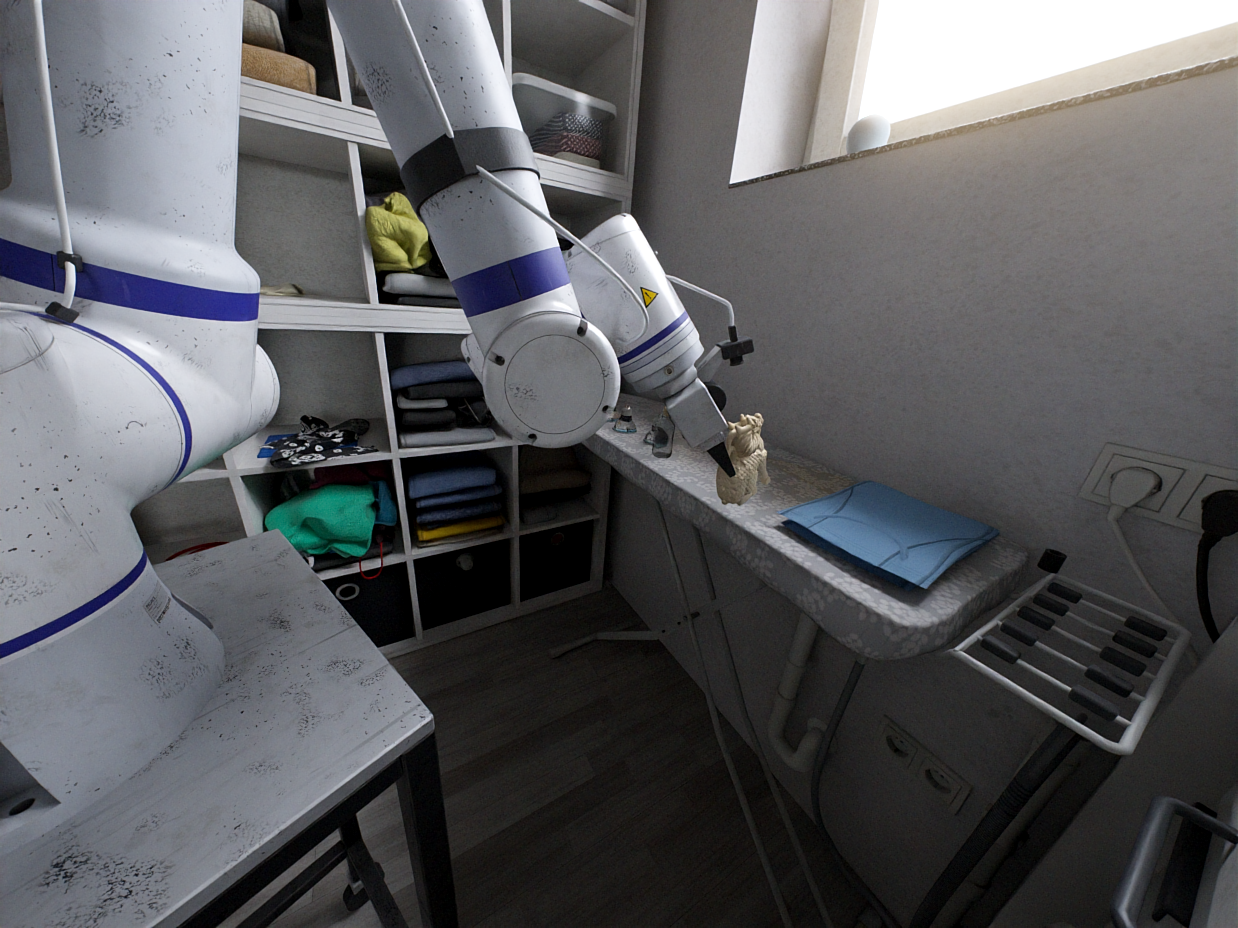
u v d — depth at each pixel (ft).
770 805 3.488
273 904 2.272
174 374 1.114
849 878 3.025
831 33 3.069
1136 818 1.626
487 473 4.504
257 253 3.746
